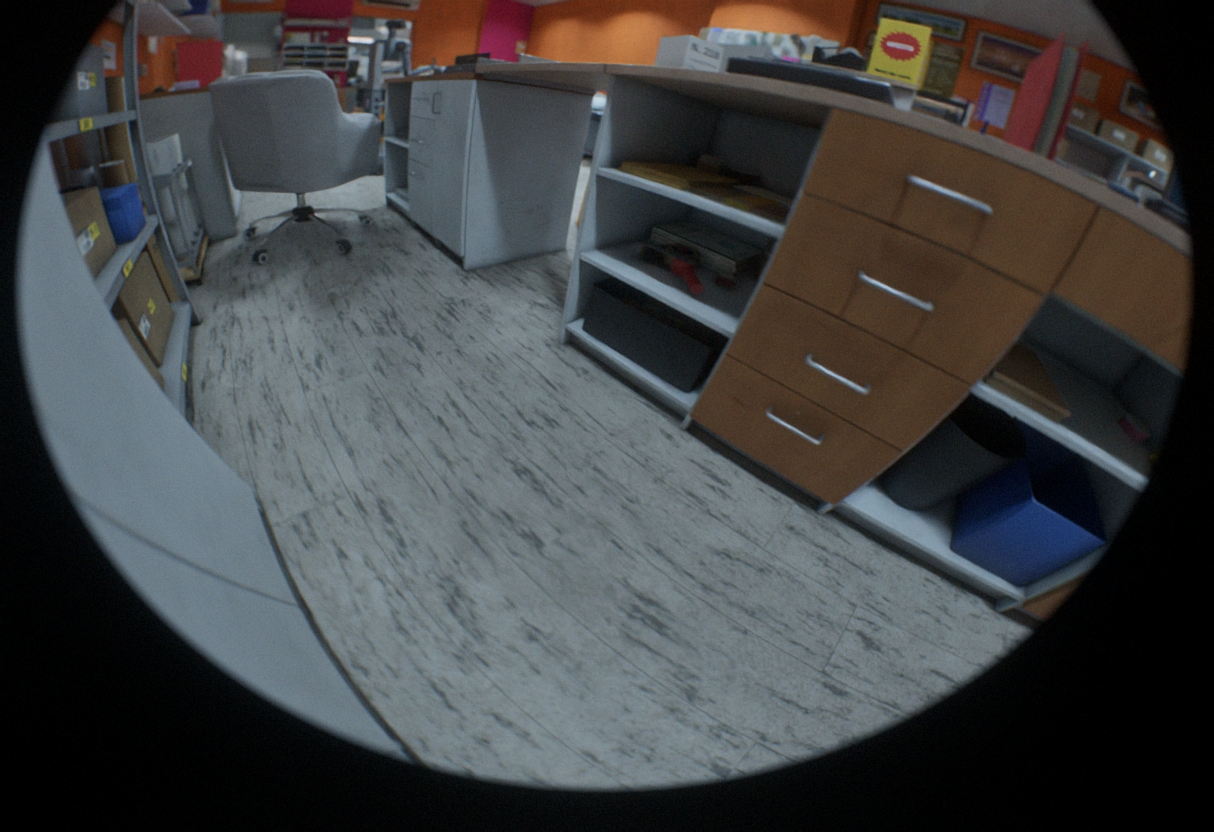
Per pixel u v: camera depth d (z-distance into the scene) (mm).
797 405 688
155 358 569
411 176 1702
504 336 1207
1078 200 277
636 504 722
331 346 982
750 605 507
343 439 714
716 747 236
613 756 225
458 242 1500
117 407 192
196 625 114
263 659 150
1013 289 376
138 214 546
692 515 708
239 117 978
